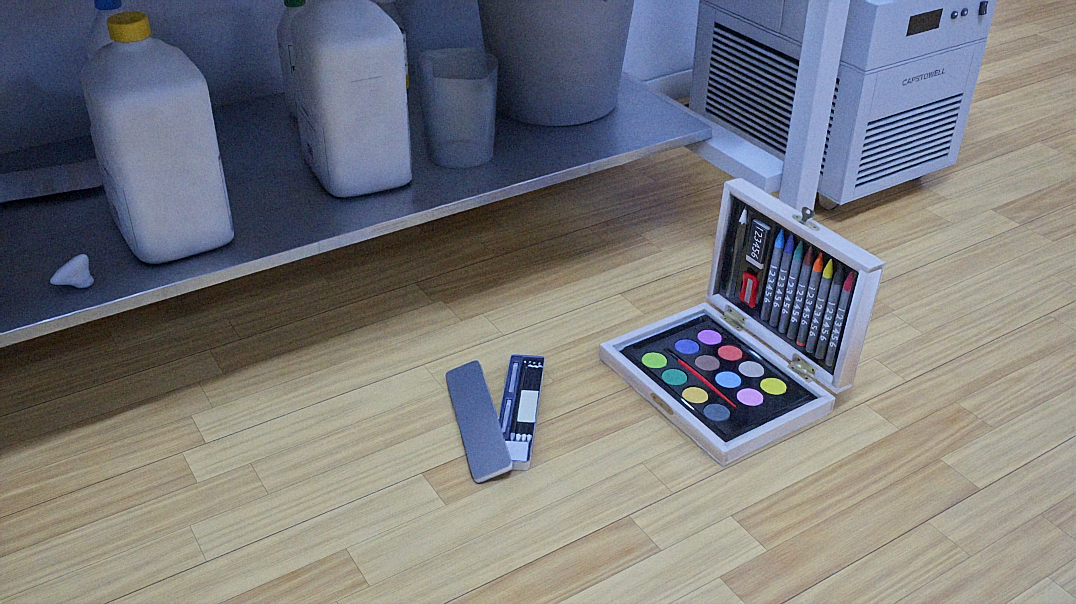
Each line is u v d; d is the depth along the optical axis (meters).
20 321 1.226
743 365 1.494
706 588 1.186
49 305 1.253
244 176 1.527
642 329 1.552
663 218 1.873
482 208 1.898
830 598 1.176
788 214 1.426
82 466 1.341
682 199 1.931
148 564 1.209
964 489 1.319
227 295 1.663
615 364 1.501
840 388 1.419
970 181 1.997
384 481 1.323
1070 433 1.407
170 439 1.384
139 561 1.213
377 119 1.424
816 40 1.448
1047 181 2.000
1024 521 1.274
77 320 1.249
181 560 1.214
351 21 1.375
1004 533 1.258
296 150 1.597
